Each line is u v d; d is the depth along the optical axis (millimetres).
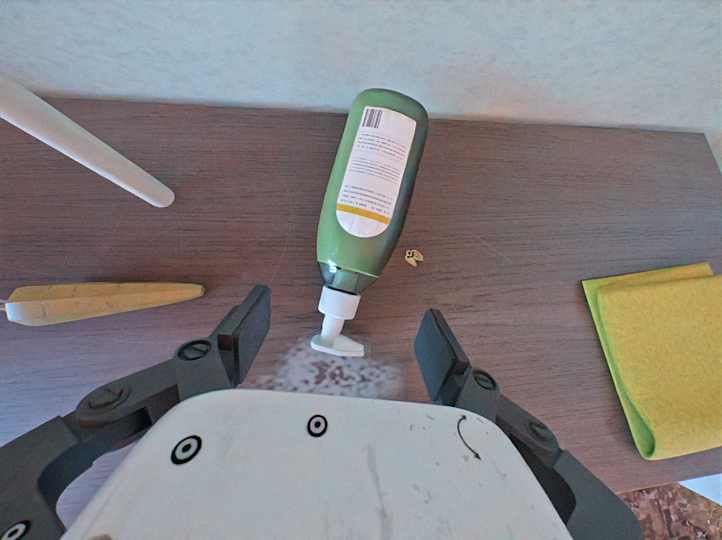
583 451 210
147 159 221
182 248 207
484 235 247
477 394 82
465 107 279
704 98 285
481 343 220
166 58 209
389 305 218
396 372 205
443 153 264
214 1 172
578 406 218
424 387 205
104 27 184
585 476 71
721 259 279
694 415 210
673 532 976
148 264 200
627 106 291
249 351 100
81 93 236
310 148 245
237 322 88
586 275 251
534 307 235
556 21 197
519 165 273
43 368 175
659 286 241
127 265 198
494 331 225
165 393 69
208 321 196
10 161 205
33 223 197
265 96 251
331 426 56
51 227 198
